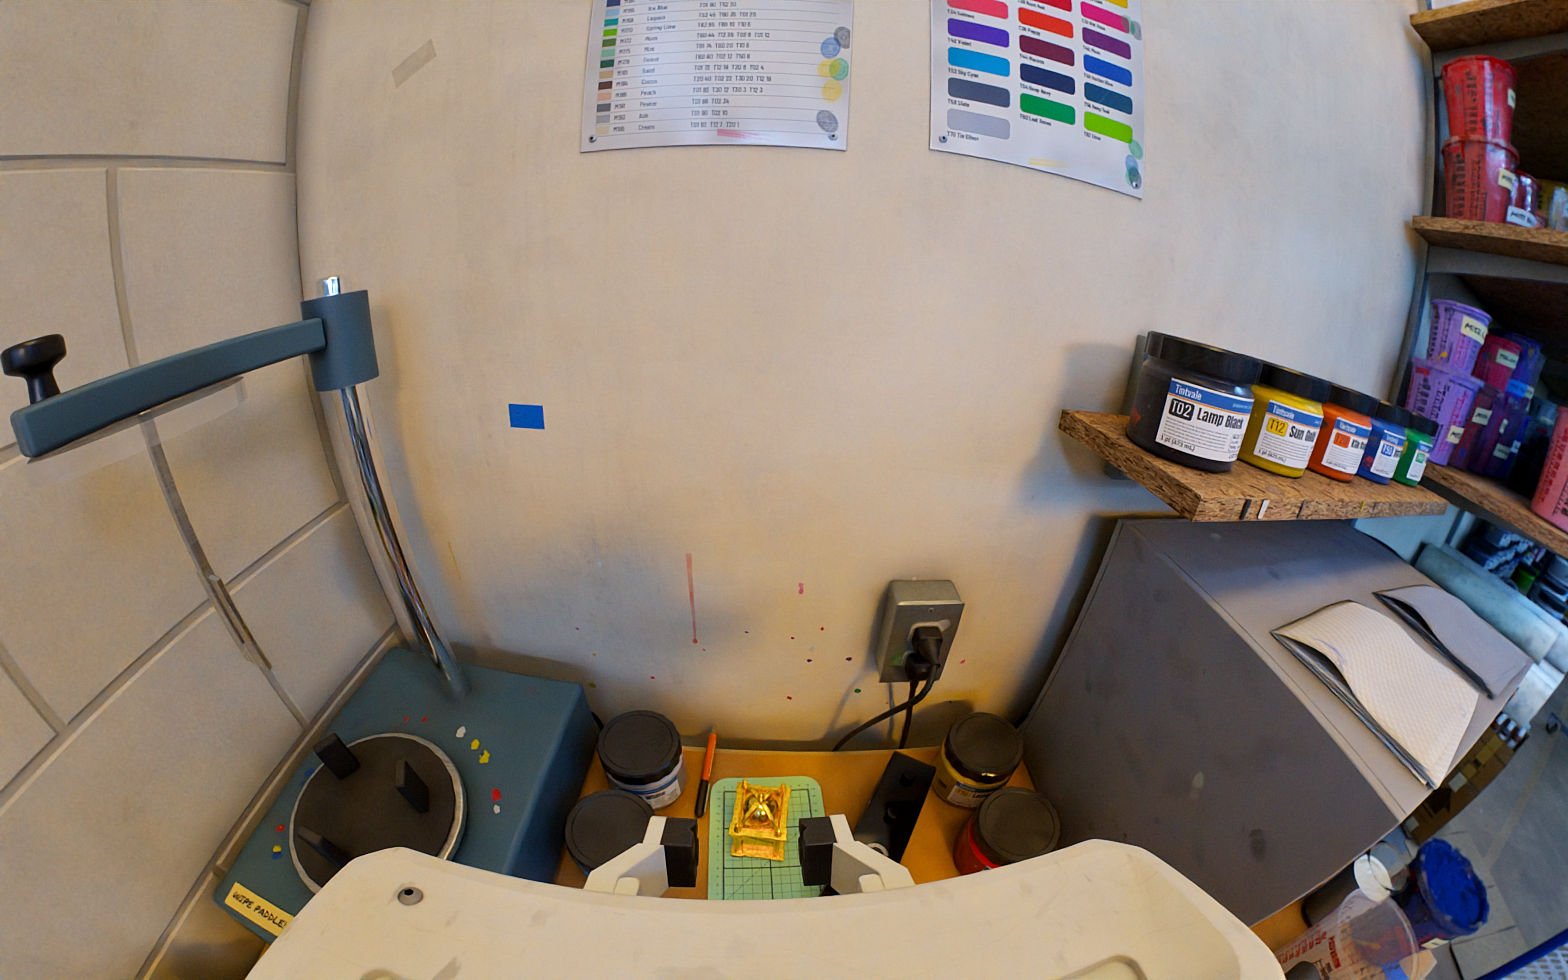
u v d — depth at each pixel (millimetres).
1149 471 271
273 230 279
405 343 374
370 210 315
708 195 333
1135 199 317
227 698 238
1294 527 380
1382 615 201
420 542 471
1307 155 261
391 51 247
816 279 361
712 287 364
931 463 428
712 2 259
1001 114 295
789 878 386
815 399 403
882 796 405
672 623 509
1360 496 232
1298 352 362
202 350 146
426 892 61
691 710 575
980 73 281
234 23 132
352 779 288
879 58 282
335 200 305
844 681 548
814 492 440
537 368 390
